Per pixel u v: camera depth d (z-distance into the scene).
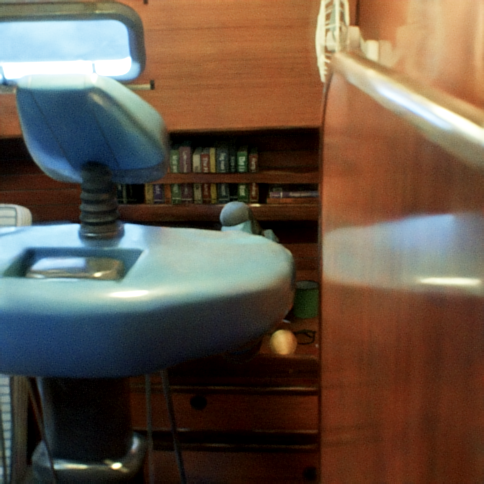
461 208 0.414
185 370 2.094
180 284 1.146
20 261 1.269
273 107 2.180
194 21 1.966
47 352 1.137
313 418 2.114
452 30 0.738
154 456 2.184
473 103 0.648
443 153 0.444
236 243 1.300
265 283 1.184
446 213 0.442
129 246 1.296
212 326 1.150
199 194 2.505
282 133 2.705
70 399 1.258
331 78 0.856
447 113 0.430
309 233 2.768
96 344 1.124
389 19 1.260
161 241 1.317
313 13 1.973
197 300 1.135
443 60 0.784
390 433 0.610
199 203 2.478
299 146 2.715
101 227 1.339
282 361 2.066
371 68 0.643
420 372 0.511
